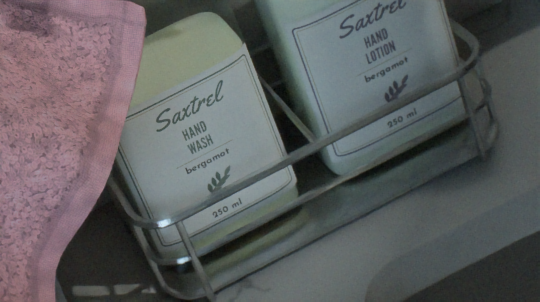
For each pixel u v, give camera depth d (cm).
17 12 49.7
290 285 52.6
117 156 51.7
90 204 44.6
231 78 51.2
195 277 54.2
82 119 46.3
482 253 53.0
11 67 47.1
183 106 51.1
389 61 52.9
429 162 54.7
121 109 47.7
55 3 49.9
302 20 51.1
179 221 51.2
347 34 51.8
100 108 47.5
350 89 53.0
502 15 61.4
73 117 46.1
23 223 44.8
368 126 54.0
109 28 49.1
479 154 54.2
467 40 53.5
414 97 51.9
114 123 47.0
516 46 59.3
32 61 48.1
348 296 51.2
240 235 54.5
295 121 53.2
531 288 54.9
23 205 44.5
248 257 54.0
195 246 54.1
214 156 52.4
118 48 49.0
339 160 54.6
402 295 52.7
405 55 53.0
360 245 53.0
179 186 52.6
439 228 52.3
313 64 52.2
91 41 49.2
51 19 49.6
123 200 53.0
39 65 48.1
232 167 52.9
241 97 51.7
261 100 52.3
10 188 44.2
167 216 51.3
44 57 48.6
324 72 52.4
